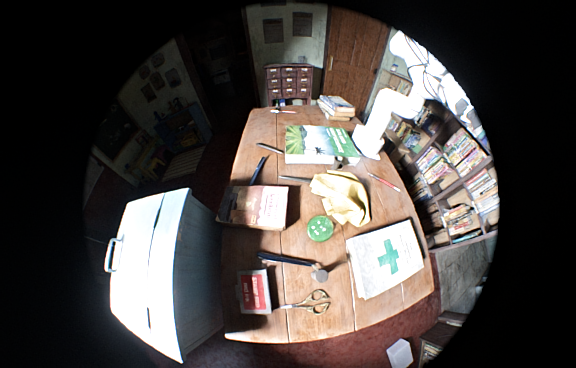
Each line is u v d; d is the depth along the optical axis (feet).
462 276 2.110
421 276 0.806
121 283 0.396
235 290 0.826
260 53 2.673
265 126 1.833
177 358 0.253
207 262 0.942
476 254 2.276
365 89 4.030
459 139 1.198
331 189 1.163
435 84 0.228
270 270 0.948
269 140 1.643
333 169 1.350
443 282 2.303
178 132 4.477
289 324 0.749
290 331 0.720
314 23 1.550
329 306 0.805
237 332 0.698
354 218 1.097
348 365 1.676
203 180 4.463
